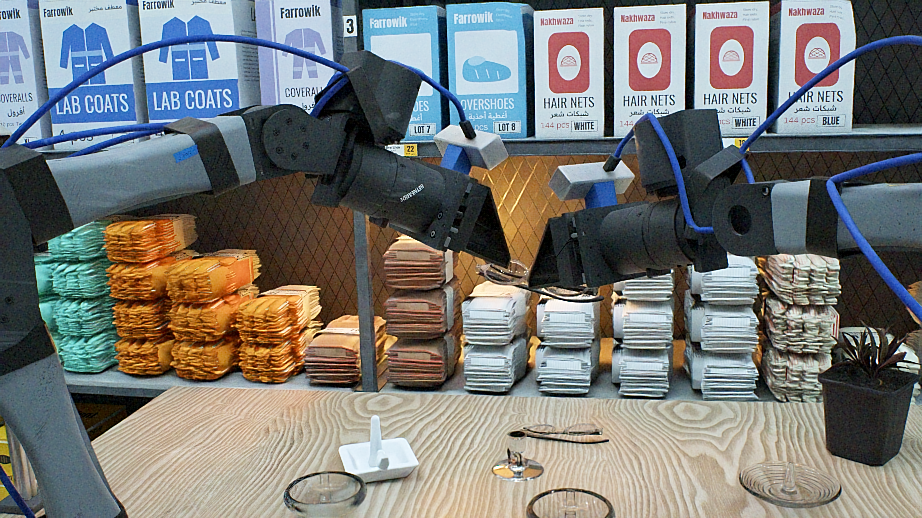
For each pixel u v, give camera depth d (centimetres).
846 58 61.7
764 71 139.0
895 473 113.2
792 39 136.9
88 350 178.5
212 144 63.2
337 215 207.4
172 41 63.0
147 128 65.8
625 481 114.3
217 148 63.5
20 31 165.0
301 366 175.9
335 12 154.4
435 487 114.5
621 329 158.4
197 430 137.3
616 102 144.2
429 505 109.3
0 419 196.3
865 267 184.0
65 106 166.7
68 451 59.4
